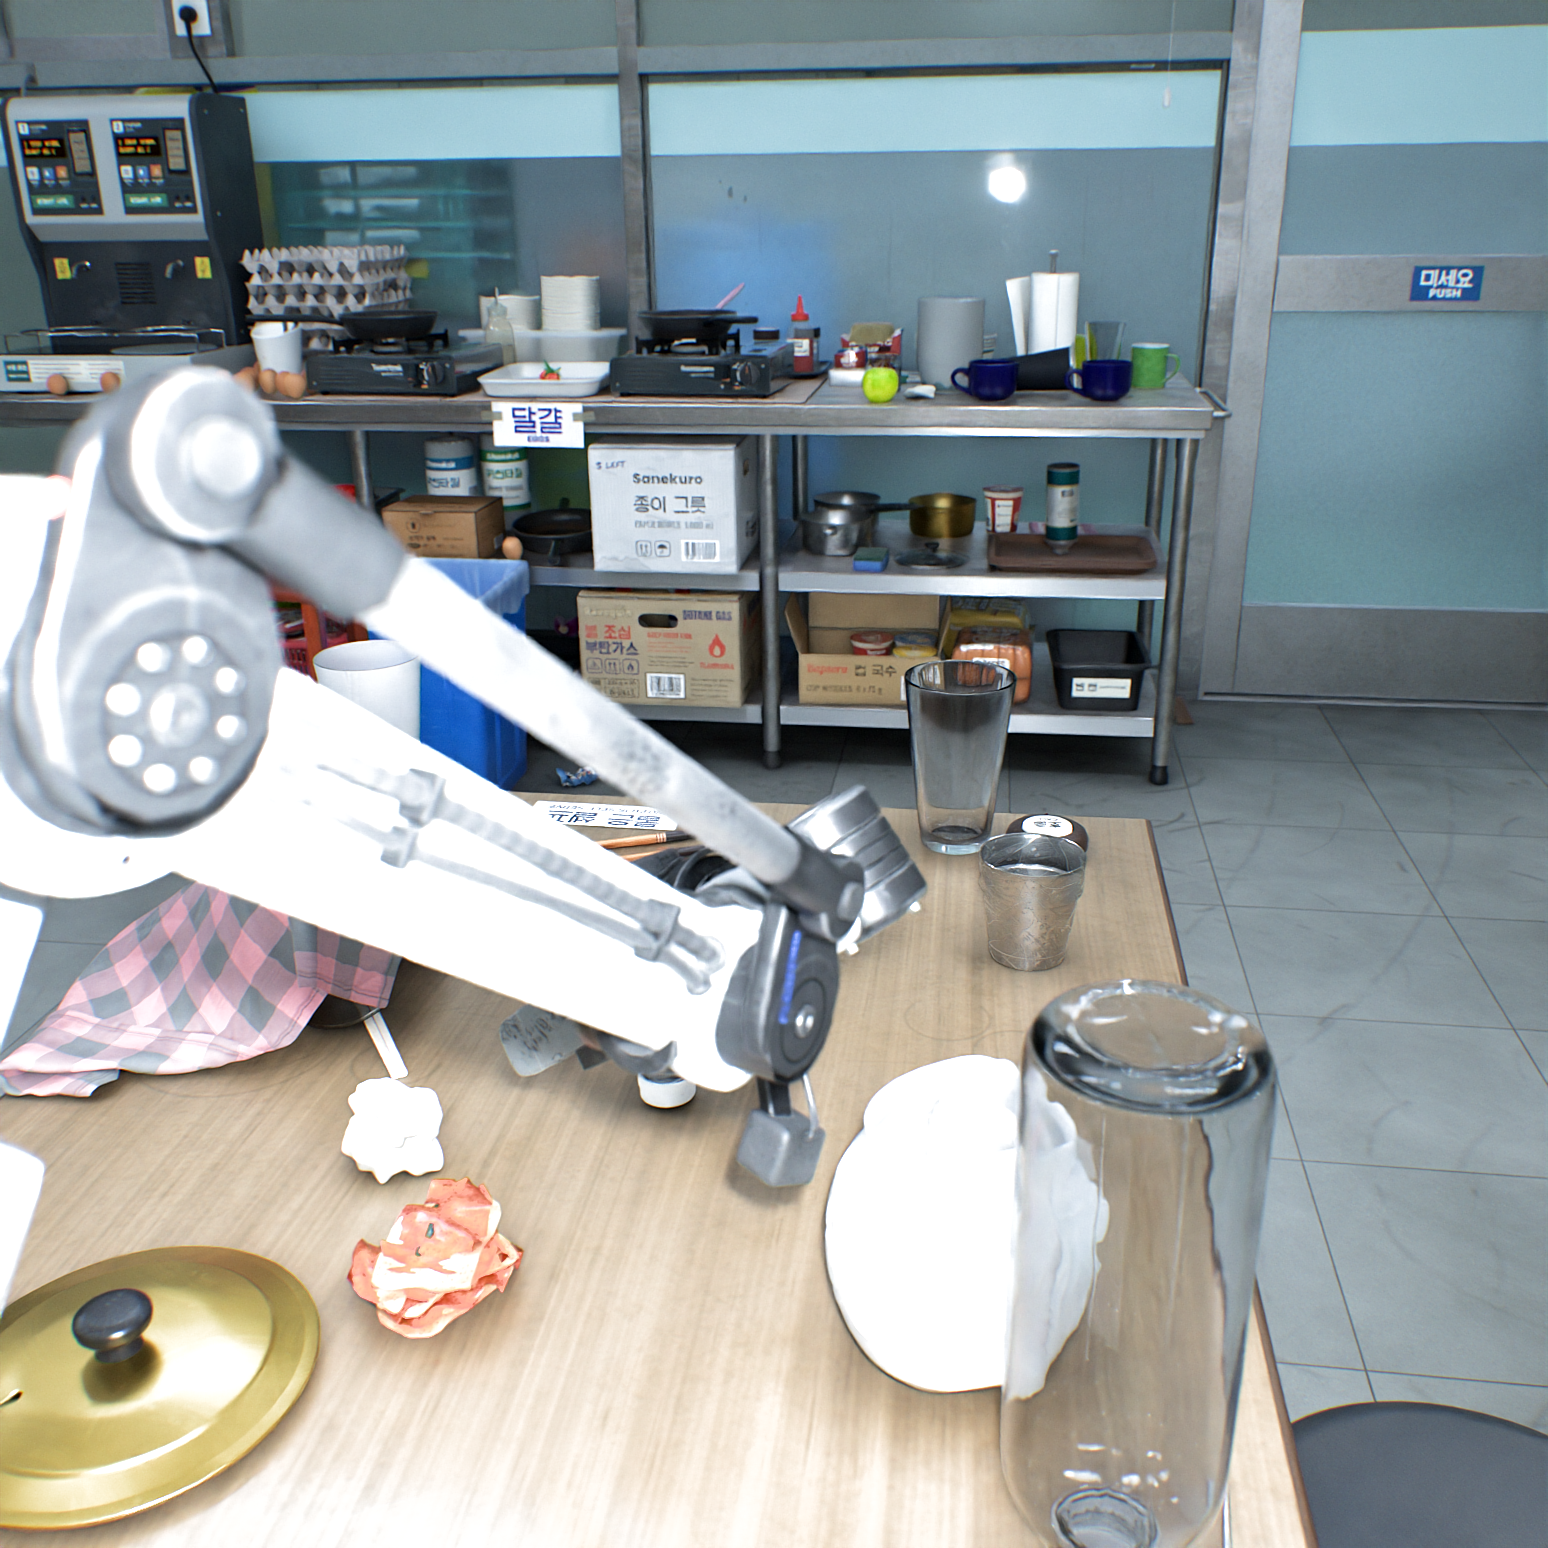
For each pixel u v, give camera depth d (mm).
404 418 3298
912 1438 653
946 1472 636
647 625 3716
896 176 6740
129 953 1007
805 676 3432
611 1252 770
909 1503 621
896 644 3535
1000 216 6303
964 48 3451
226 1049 926
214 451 219
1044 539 3507
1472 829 3133
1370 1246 1909
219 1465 632
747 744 3667
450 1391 682
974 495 6598
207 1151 856
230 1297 715
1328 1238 1924
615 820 1298
